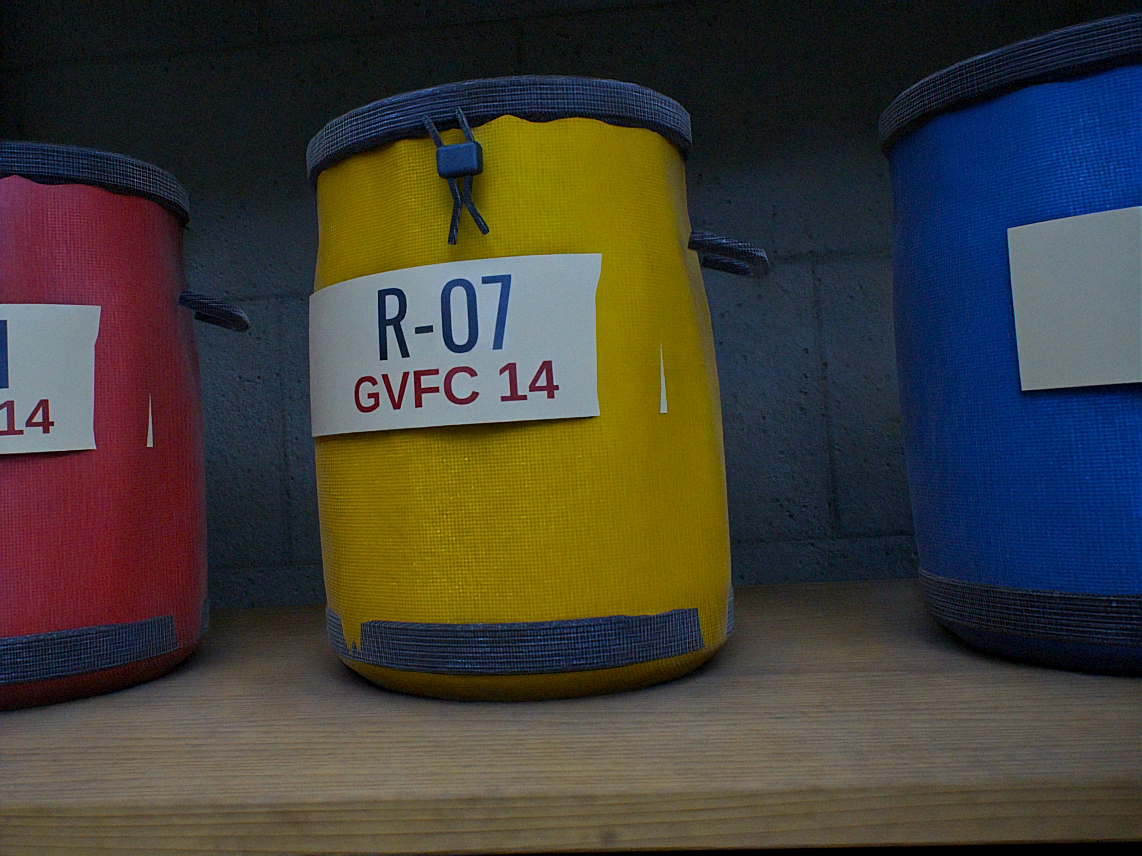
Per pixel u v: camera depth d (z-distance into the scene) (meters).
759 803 0.331
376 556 0.475
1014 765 0.336
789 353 0.842
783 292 0.846
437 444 0.460
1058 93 0.451
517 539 0.448
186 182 0.909
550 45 0.884
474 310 0.454
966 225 0.480
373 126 0.486
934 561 0.511
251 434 0.886
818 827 0.329
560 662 0.442
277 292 0.894
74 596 0.504
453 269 0.459
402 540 0.465
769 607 0.662
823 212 0.848
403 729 0.423
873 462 0.828
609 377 0.452
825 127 0.853
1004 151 0.468
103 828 0.353
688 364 0.482
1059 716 0.387
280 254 0.895
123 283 0.535
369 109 0.488
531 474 0.448
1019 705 0.405
